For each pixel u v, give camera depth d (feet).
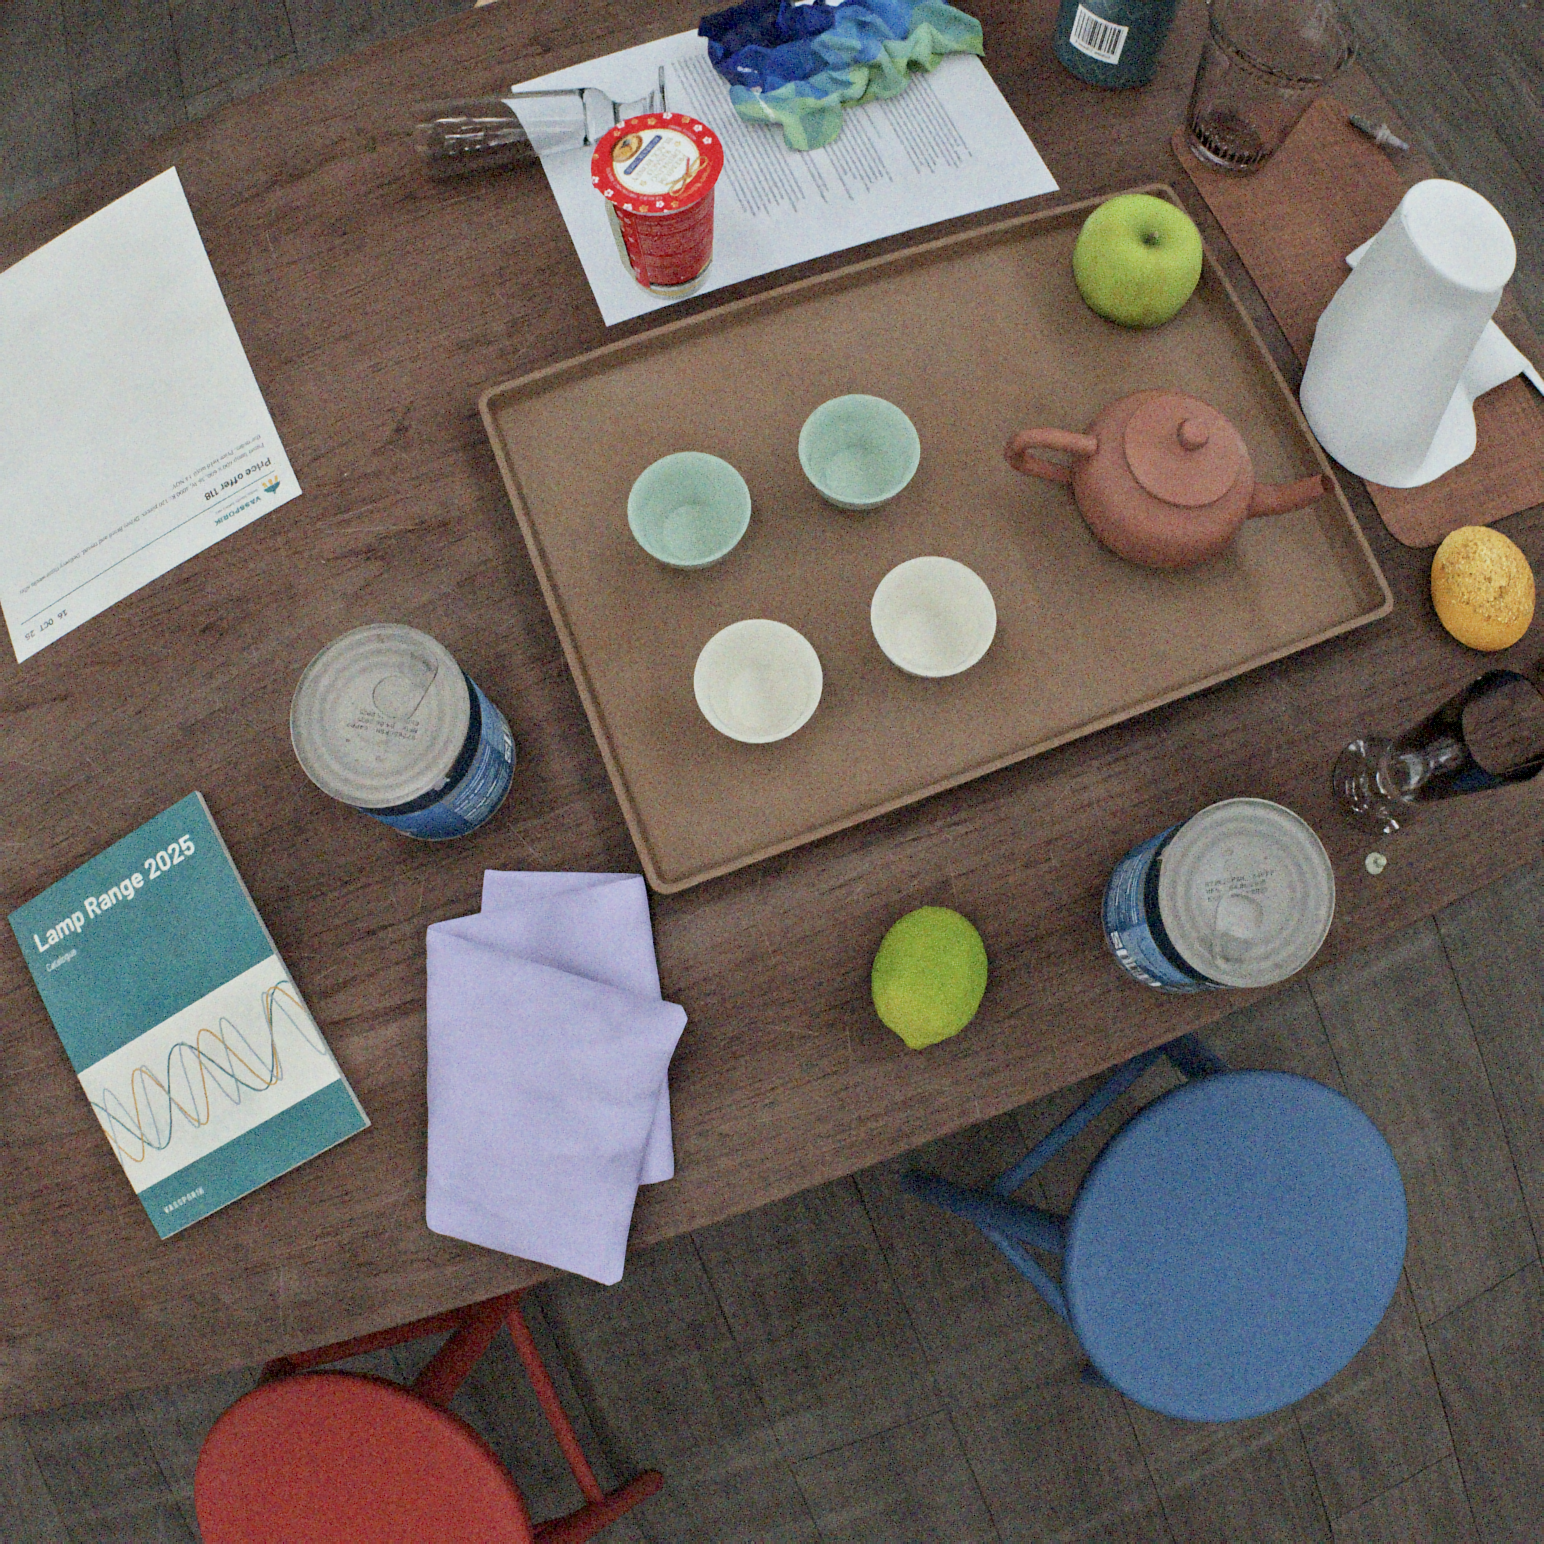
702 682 2.208
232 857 2.294
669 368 2.446
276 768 2.323
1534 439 2.432
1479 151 5.335
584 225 2.521
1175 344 2.455
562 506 2.396
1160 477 2.122
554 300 2.492
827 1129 2.203
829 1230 4.487
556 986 2.163
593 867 2.288
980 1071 2.219
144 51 5.494
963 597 2.283
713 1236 4.485
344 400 2.457
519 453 2.417
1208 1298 3.041
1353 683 2.340
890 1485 4.302
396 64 2.620
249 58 5.454
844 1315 4.428
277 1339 2.130
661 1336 4.417
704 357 2.450
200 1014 2.215
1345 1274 3.039
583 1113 2.085
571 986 2.160
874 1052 2.227
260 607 2.380
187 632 2.373
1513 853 2.278
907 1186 4.437
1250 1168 3.101
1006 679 2.331
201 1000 2.220
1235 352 2.452
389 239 2.526
